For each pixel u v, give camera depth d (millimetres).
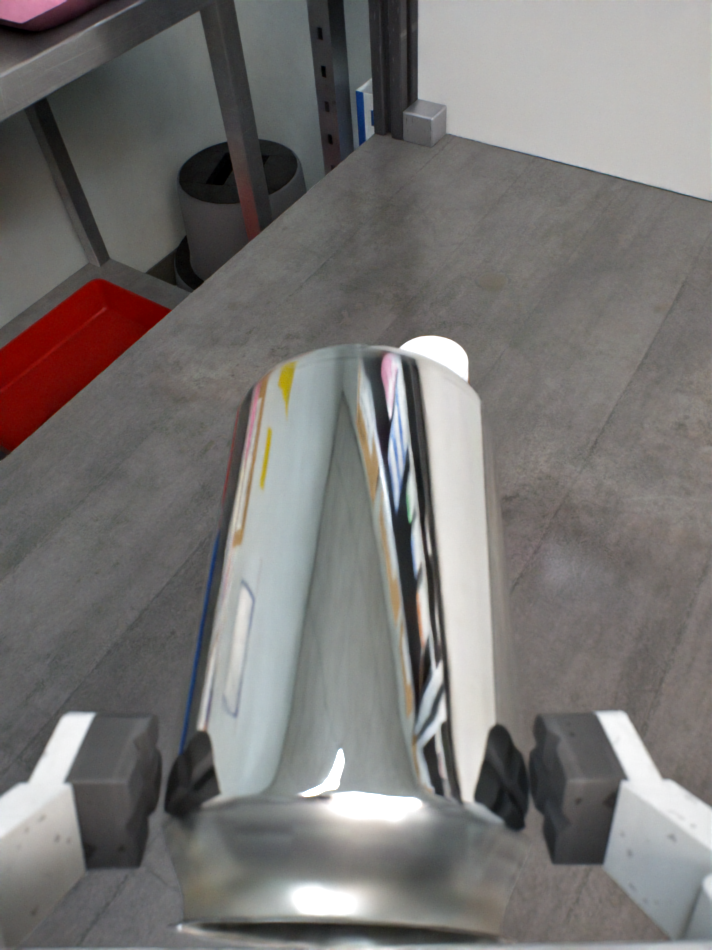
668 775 411
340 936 140
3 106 711
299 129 1731
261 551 132
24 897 99
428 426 148
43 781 103
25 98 727
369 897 99
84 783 104
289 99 1683
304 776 104
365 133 1073
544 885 381
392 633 118
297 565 126
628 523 515
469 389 166
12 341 1347
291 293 696
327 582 123
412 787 104
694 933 90
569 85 744
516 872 117
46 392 1354
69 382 1366
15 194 1427
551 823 113
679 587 482
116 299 1456
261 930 136
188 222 1510
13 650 484
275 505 137
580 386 599
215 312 686
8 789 428
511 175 800
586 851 112
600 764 109
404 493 136
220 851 106
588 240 719
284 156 1523
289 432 148
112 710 454
